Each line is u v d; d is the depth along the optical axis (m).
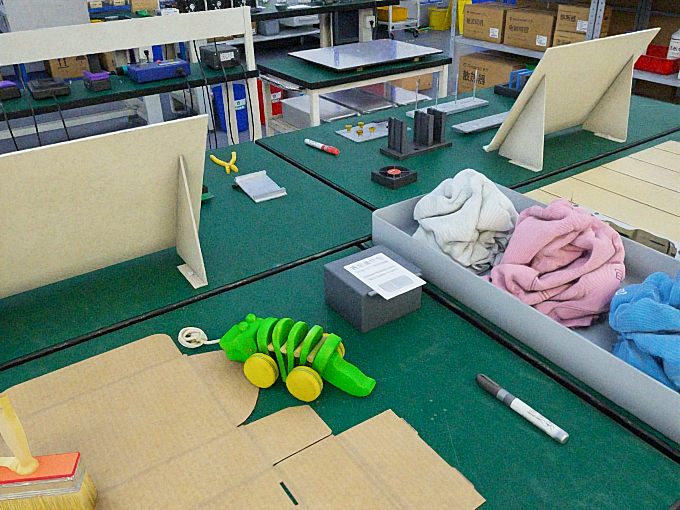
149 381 0.824
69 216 0.927
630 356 0.770
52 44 1.994
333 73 2.583
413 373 0.830
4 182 0.808
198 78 2.347
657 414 0.715
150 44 2.176
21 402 0.792
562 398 0.780
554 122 1.634
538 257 0.953
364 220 1.253
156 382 0.821
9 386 0.824
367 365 0.848
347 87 2.565
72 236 0.967
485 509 0.637
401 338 0.900
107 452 0.714
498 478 0.671
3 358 0.878
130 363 0.858
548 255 0.938
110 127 4.472
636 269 1.015
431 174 1.468
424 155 1.586
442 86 2.877
